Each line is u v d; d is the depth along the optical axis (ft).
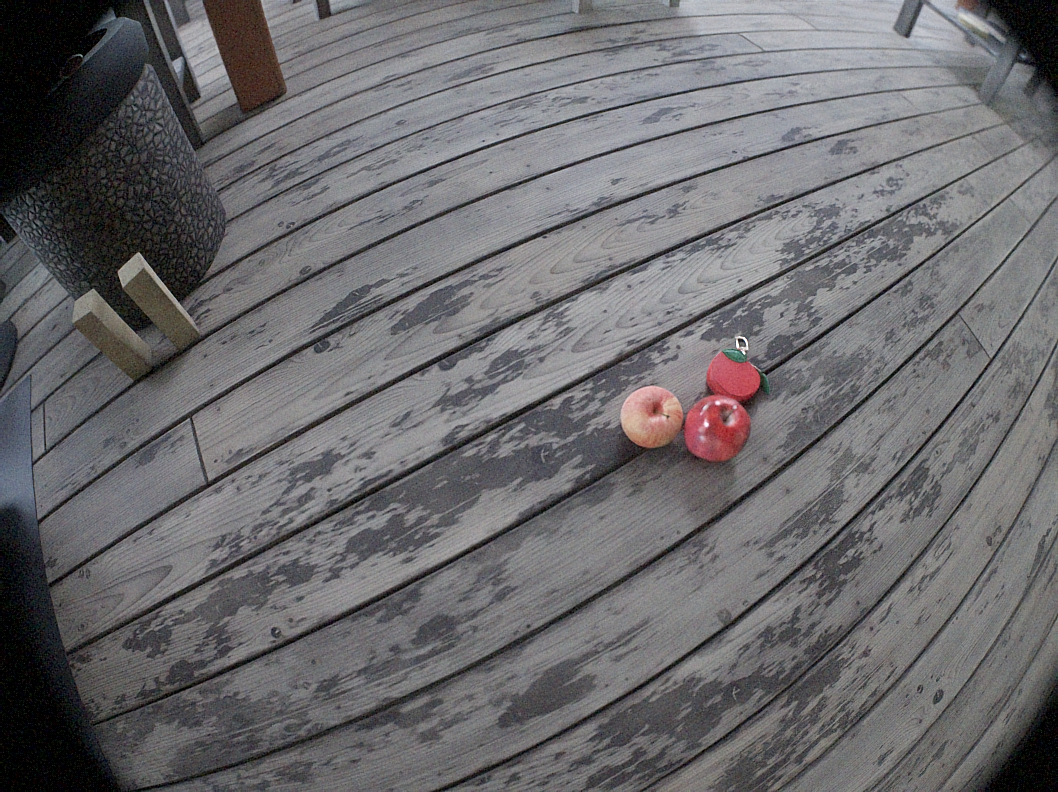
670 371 2.259
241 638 1.690
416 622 1.785
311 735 1.552
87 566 1.706
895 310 2.485
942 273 2.655
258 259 2.465
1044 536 1.923
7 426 1.946
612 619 1.821
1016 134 4.006
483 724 1.633
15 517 1.722
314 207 2.621
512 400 2.174
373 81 3.193
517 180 2.720
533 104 3.047
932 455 2.128
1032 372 2.392
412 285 2.400
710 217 2.664
